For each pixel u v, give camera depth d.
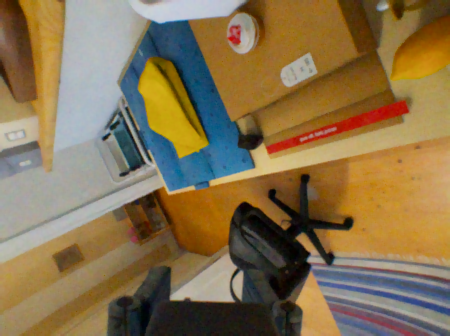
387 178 1.405
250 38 0.490
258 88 0.571
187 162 1.060
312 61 0.458
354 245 1.718
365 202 1.550
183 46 0.807
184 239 3.955
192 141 0.929
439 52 0.346
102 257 3.700
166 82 0.846
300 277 1.280
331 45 0.426
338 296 1.989
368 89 0.472
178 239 4.149
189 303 0.073
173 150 1.113
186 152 1.009
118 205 2.373
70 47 0.883
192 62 0.803
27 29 0.307
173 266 3.685
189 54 0.800
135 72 1.106
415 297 1.540
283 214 2.117
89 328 2.953
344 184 1.611
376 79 0.456
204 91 0.811
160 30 0.867
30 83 0.418
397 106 0.443
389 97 0.452
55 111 0.499
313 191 1.807
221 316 0.068
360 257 1.714
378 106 0.470
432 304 1.491
